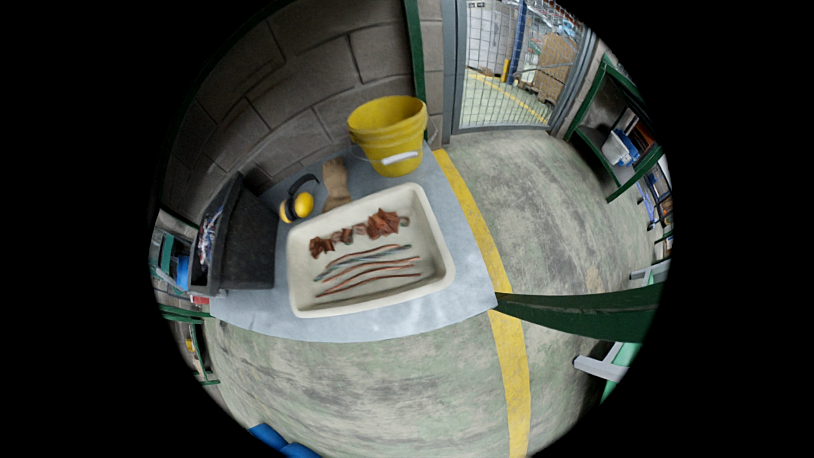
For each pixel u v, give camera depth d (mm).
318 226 370
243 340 382
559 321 100
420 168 467
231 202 222
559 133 693
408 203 404
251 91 181
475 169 663
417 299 318
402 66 327
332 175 467
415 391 320
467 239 360
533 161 656
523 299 206
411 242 371
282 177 571
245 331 415
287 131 394
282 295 345
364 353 404
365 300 280
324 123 441
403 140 324
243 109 210
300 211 395
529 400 184
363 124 397
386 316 308
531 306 164
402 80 377
